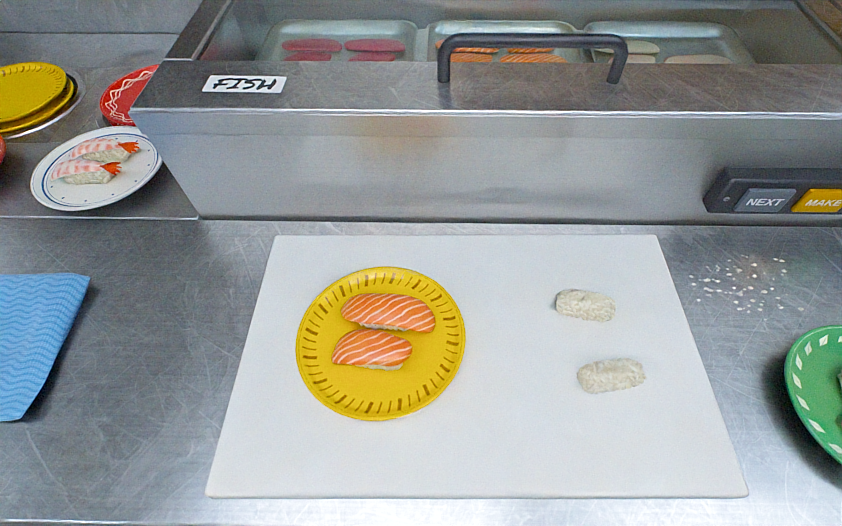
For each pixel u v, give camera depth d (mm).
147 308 450
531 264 461
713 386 401
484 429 365
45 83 657
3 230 510
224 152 442
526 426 366
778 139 409
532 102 401
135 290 462
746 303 451
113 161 550
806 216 505
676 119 393
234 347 424
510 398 380
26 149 591
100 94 662
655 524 339
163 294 459
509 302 435
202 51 476
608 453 354
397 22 657
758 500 348
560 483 342
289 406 377
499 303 434
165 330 435
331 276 453
